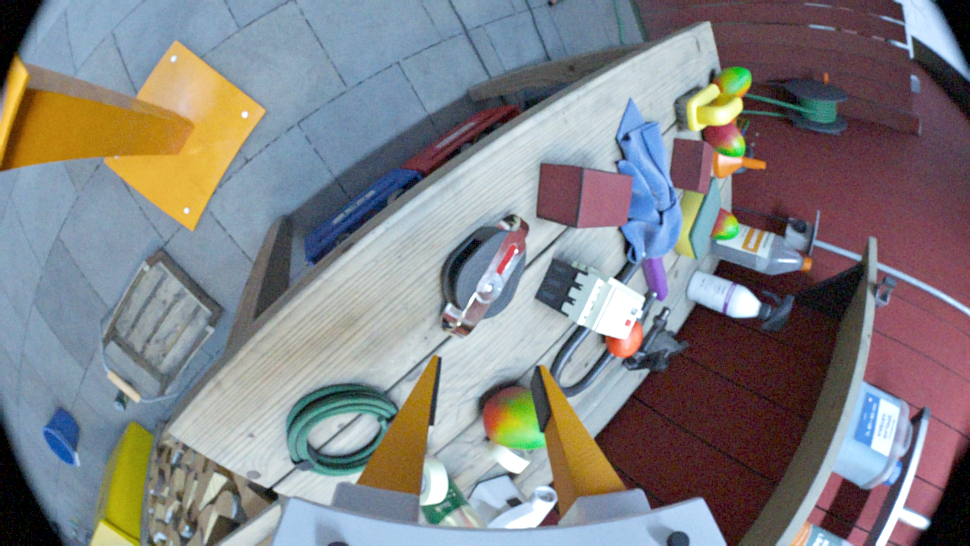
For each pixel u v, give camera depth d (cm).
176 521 28.6
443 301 25.4
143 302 60.2
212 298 78.2
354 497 6.5
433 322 25.4
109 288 51.5
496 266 23.7
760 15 86.1
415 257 22.9
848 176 60.3
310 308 19.3
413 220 21.9
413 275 23.2
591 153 30.1
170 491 34.8
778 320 42.1
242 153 73.8
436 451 30.4
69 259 37.1
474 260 22.6
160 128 41.1
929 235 24.9
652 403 56.1
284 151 81.4
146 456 53.2
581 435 10.3
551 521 46.2
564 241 31.4
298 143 83.2
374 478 7.5
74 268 39.3
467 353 28.5
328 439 23.3
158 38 41.7
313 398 20.3
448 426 30.2
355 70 85.2
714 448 43.3
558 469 9.6
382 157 100.1
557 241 31.0
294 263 93.0
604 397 50.6
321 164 89.4
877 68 43.5
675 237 37.3
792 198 71.2
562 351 36.2
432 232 23.1
